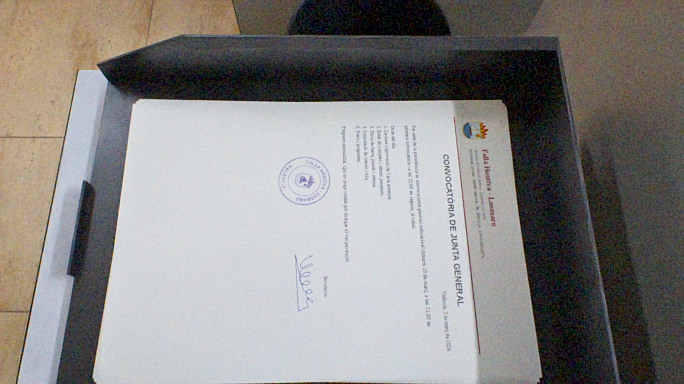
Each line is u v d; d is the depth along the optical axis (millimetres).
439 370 345
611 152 447
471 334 353
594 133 476
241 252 371
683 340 356
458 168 395
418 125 408
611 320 447
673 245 366
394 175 393
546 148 385
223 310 357
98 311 357
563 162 356
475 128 407
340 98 417
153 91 417
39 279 372
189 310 357
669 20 371
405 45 367
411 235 377
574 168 340
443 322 356
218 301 359
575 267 339
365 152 399
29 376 349
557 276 365
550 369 348
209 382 341
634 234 413
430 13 867
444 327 355
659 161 382
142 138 401
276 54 386
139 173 391
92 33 1181
